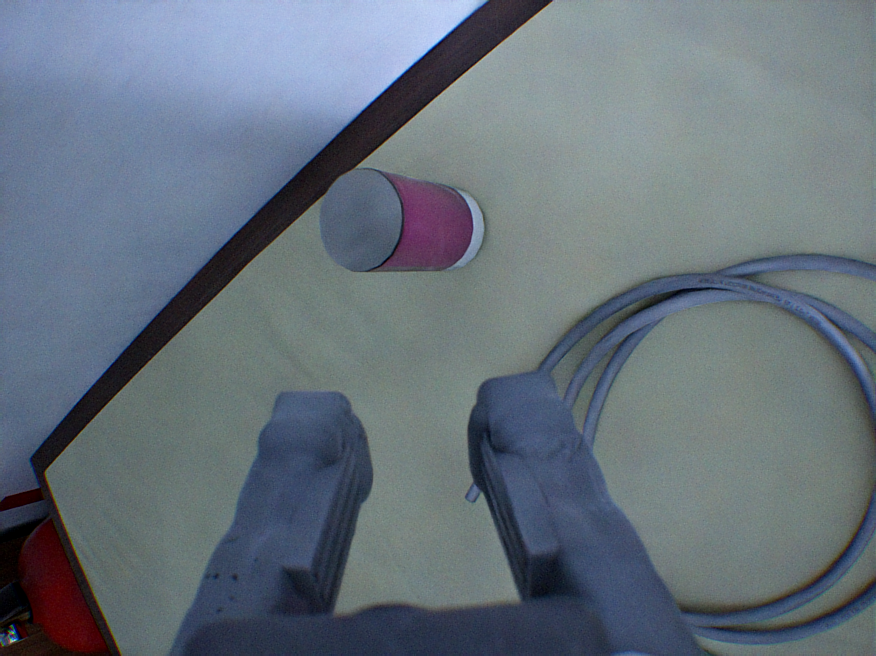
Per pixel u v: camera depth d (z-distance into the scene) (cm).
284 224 30.6
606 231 22.9
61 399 40.1
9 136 18.1
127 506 39.5
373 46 24.1
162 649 39.3
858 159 18.3
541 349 24.5
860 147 18.2
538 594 10.0
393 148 27.1
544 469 10.9
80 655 62.5
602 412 23.4
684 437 21.8
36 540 52.7
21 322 28.7
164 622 38.8
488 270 25.4
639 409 22.6
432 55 25.9
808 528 19.7
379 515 28.8
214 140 24.6
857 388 18.7
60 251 25.5
